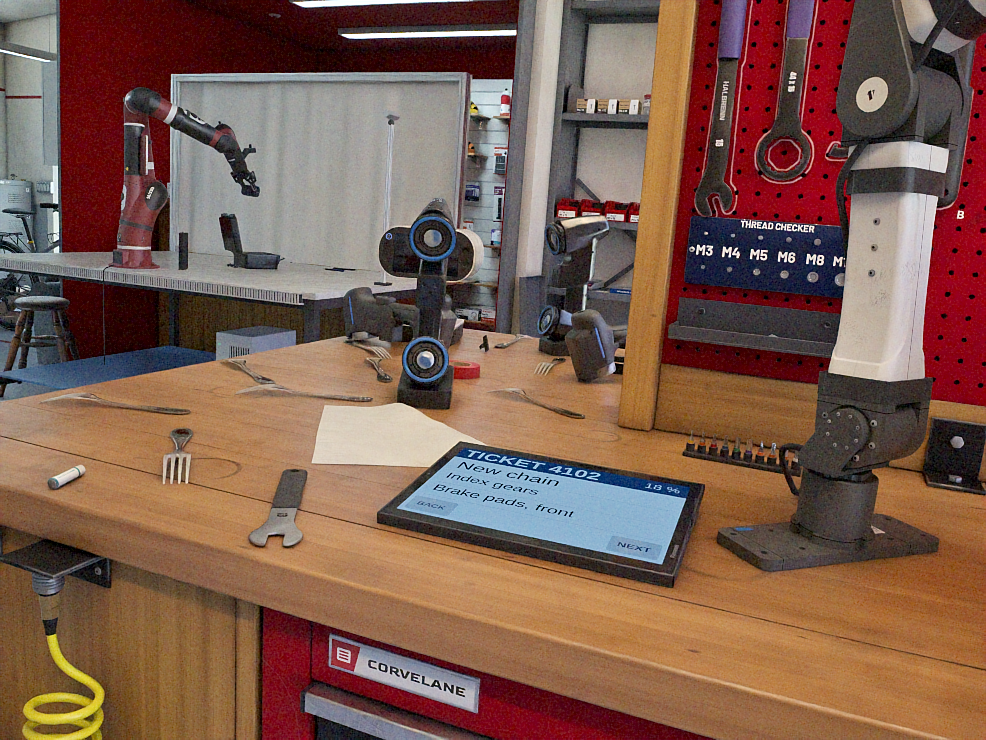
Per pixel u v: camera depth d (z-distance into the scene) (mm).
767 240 988
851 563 675
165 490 729
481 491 732
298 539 634
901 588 631
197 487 743
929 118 615
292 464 831
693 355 1058
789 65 950
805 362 1006
